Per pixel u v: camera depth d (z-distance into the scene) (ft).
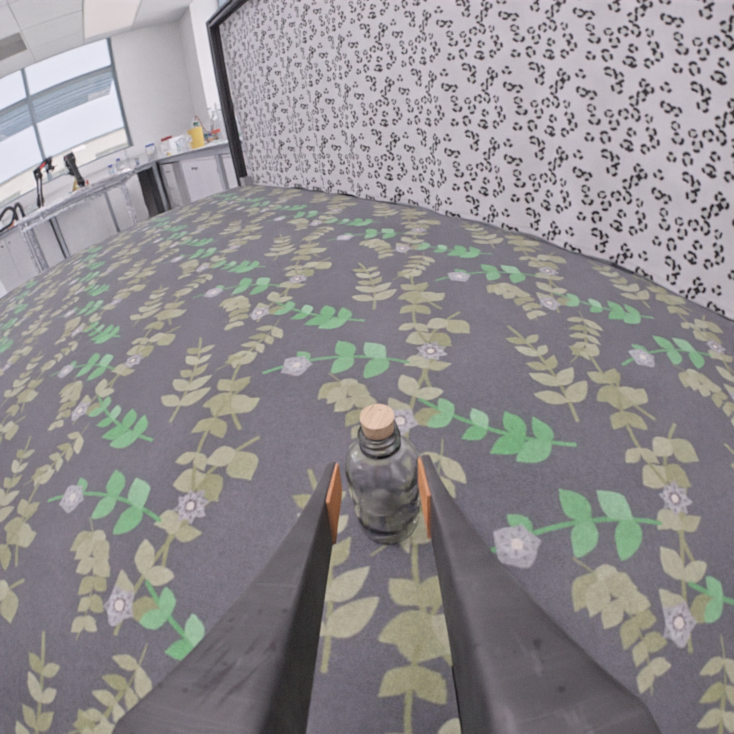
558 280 1.448
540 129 1.504
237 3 2.342
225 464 0.890
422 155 2.196
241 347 1.300
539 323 1.214
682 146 0.960
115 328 1.589
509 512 0.703
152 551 0.697
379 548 0.684
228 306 1.571
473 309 1.325
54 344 1.587
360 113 2.326
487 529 0.682
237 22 2.750
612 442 0.787
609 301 1.286
